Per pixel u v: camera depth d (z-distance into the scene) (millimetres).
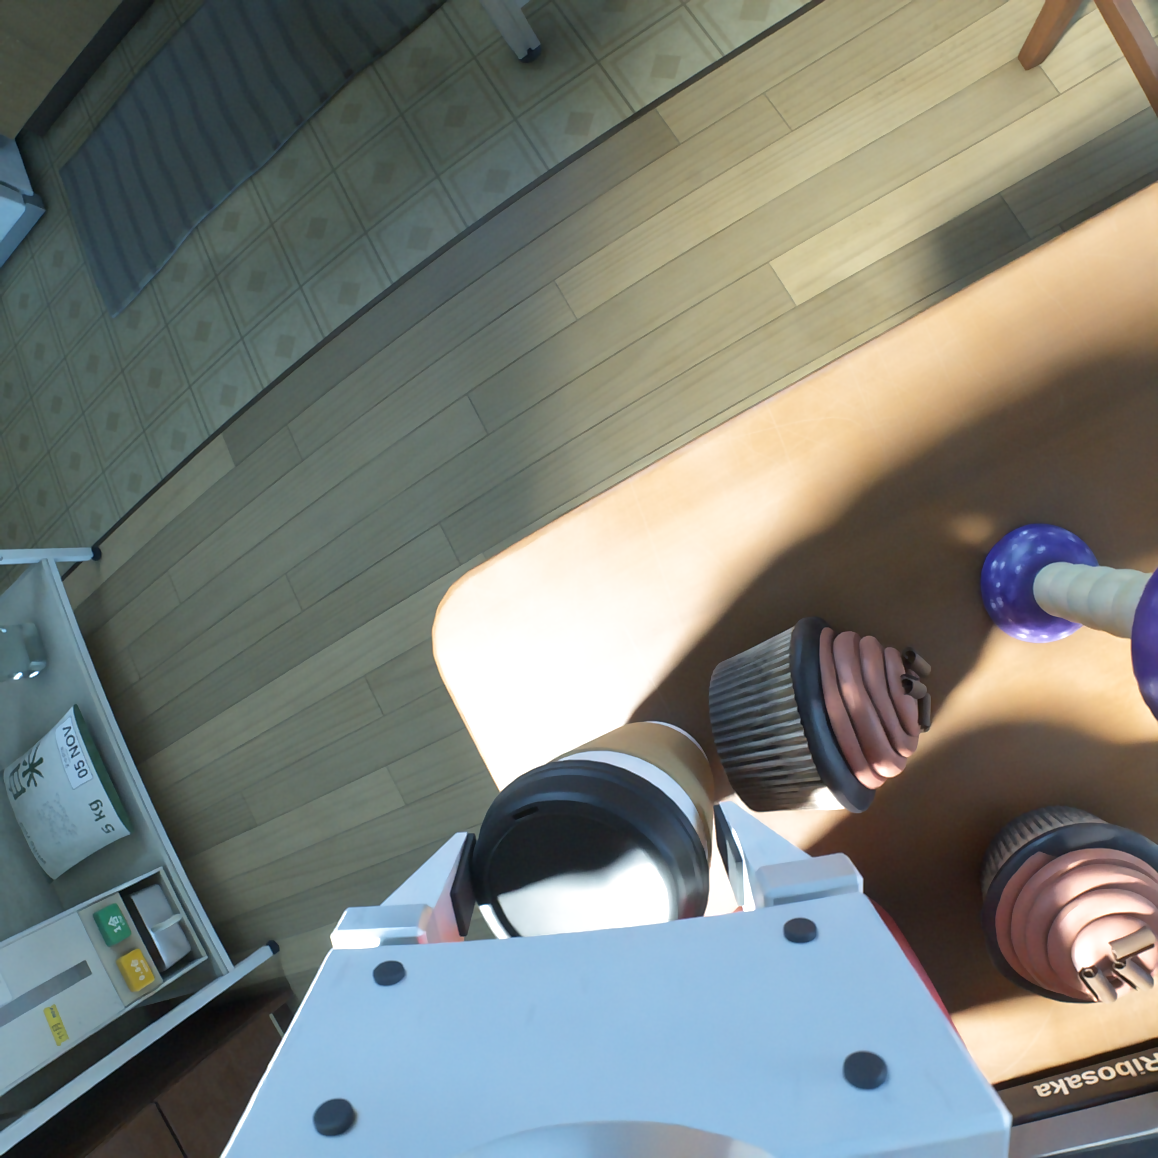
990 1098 77
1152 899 177
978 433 229
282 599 1197
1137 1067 212
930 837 245
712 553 264
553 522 285
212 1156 960
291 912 1260
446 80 1021
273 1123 89
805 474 251
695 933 125
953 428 232
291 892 1254
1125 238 206
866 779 202
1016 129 769
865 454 243
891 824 249
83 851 1197
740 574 261
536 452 1023
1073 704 225
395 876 1169
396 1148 84
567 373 997
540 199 988
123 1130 877
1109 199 742
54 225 1356
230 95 1160
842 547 248
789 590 256
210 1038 1146
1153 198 201
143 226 1252
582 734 287
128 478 1312
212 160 1180
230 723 1265
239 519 1217
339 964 127
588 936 129
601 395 984
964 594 235
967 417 230
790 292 887
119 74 1264
